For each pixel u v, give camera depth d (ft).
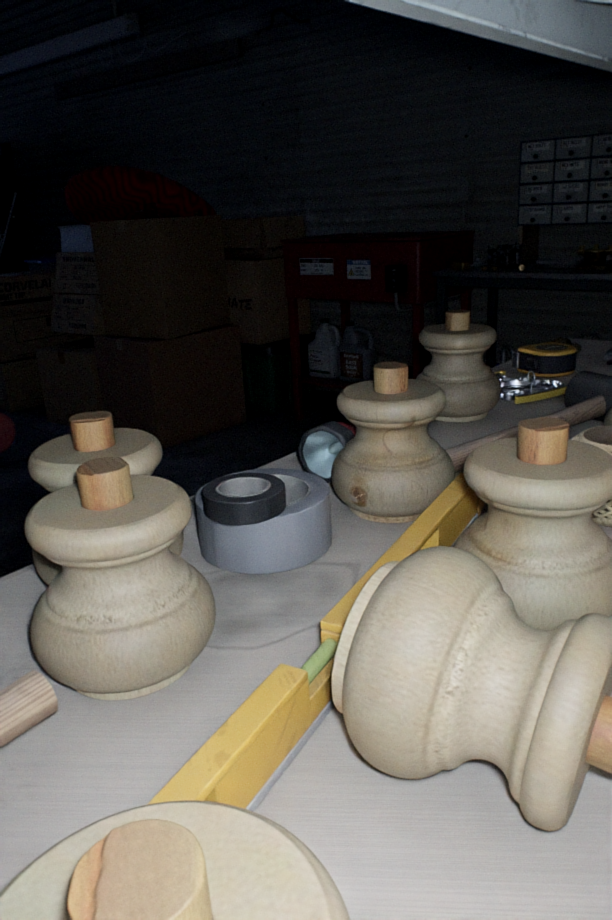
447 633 1.021
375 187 12.037
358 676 1.045
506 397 3.291
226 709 1.370
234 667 1.493
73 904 0.509
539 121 10.110
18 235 18.786
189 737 1.302
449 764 1.071
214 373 11.634
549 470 1.436
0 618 1.728
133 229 10.474
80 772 1.235
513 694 1.010
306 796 1.158
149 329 10.905
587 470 1.425
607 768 1.009
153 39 14.313
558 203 9.523
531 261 10.268
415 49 10.937
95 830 0.655
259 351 12.162
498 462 1.493
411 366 11.601
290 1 12.105
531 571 1.444
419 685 1.004
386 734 1.027
